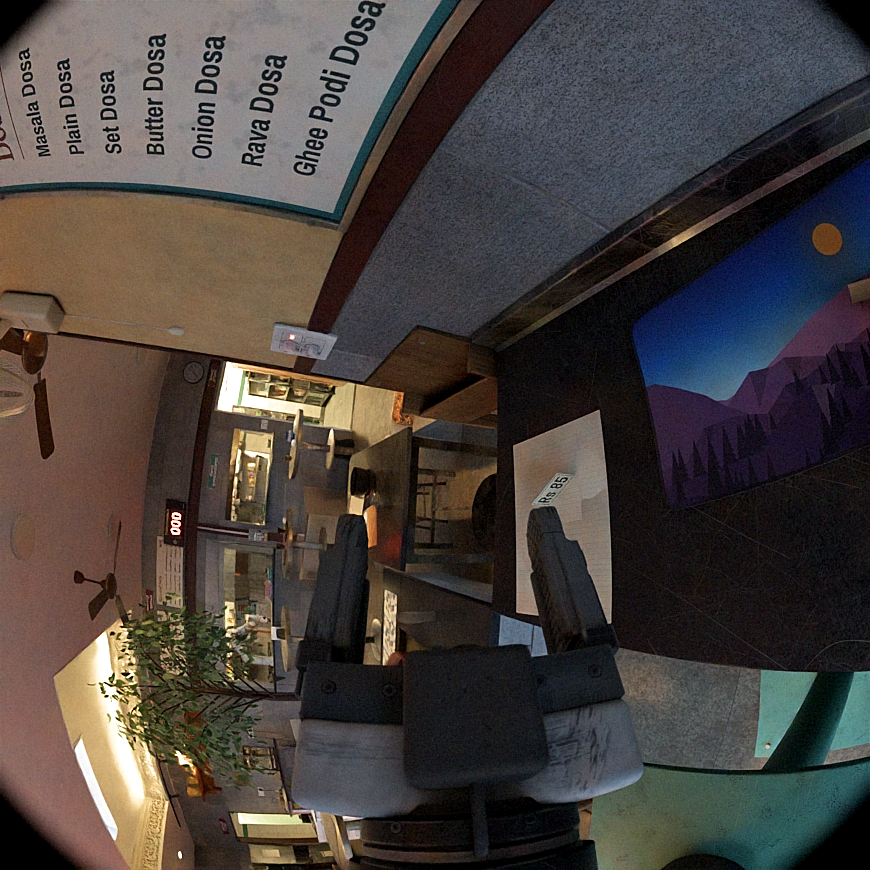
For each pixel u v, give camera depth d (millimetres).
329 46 215
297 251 546
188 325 765
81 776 1025
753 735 626
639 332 473
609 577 459
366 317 744
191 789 3092
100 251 461
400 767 72
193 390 4931
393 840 53
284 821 4816
